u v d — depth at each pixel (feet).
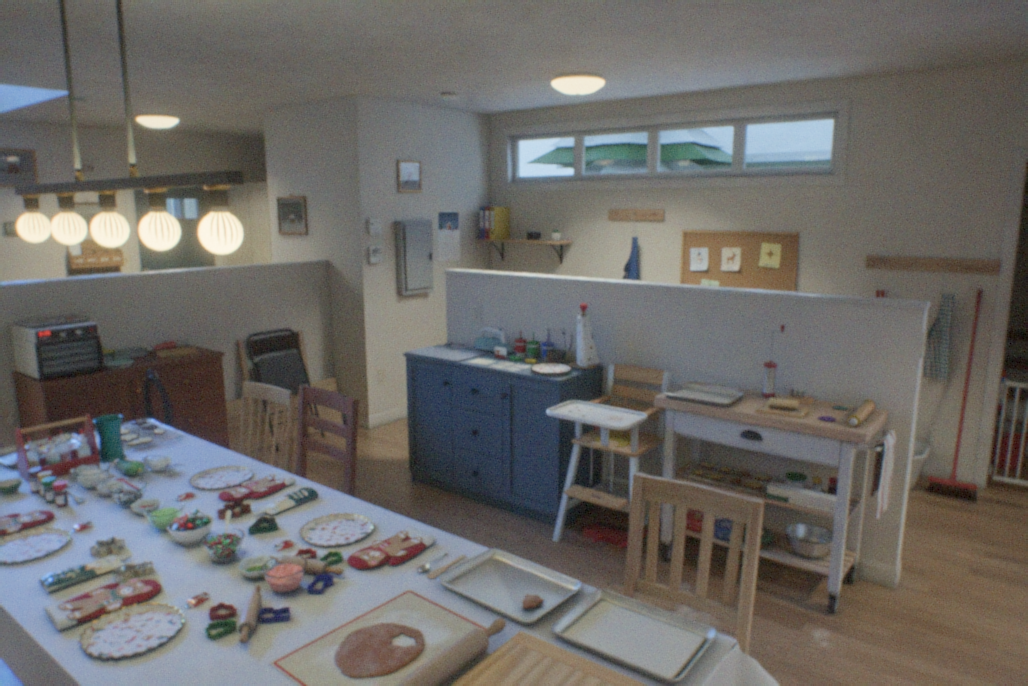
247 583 6.298
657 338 12.764
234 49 12.376
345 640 5.426
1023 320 18.702
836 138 15.520
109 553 6.810
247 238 26.676
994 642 9.458
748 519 6.791
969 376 14.204
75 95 17.059
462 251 21.051
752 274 17.082
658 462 13.127
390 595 6.109
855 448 9.688
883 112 14.875
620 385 12.875
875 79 14.873
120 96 17.320
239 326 17.156
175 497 8.183
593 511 13.756
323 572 6.395
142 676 5.017
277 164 19.755
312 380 19.038
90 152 23.421
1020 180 13.573
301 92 17.059
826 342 10.973
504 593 6.133
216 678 5.005
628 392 12.767
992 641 9.482
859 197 15.414
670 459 11.346
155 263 25.575
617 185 18.988
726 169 17.369
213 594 6.113
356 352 18.826
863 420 9.972
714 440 10.855
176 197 25.874
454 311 15.740
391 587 6.239
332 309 19.186
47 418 12.623
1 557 6.728
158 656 5.248
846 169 15.490
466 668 5.129
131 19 10.312
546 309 14.185
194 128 24.388
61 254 23.090
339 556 6.724
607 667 5.135
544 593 6.131
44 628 5.584
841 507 9.800
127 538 7.150
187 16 10.204
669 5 9.795
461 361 13.918
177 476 8.830
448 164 20.171
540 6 9.854
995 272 14.017
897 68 14.093
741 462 12.125
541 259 20.912
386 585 6.272
